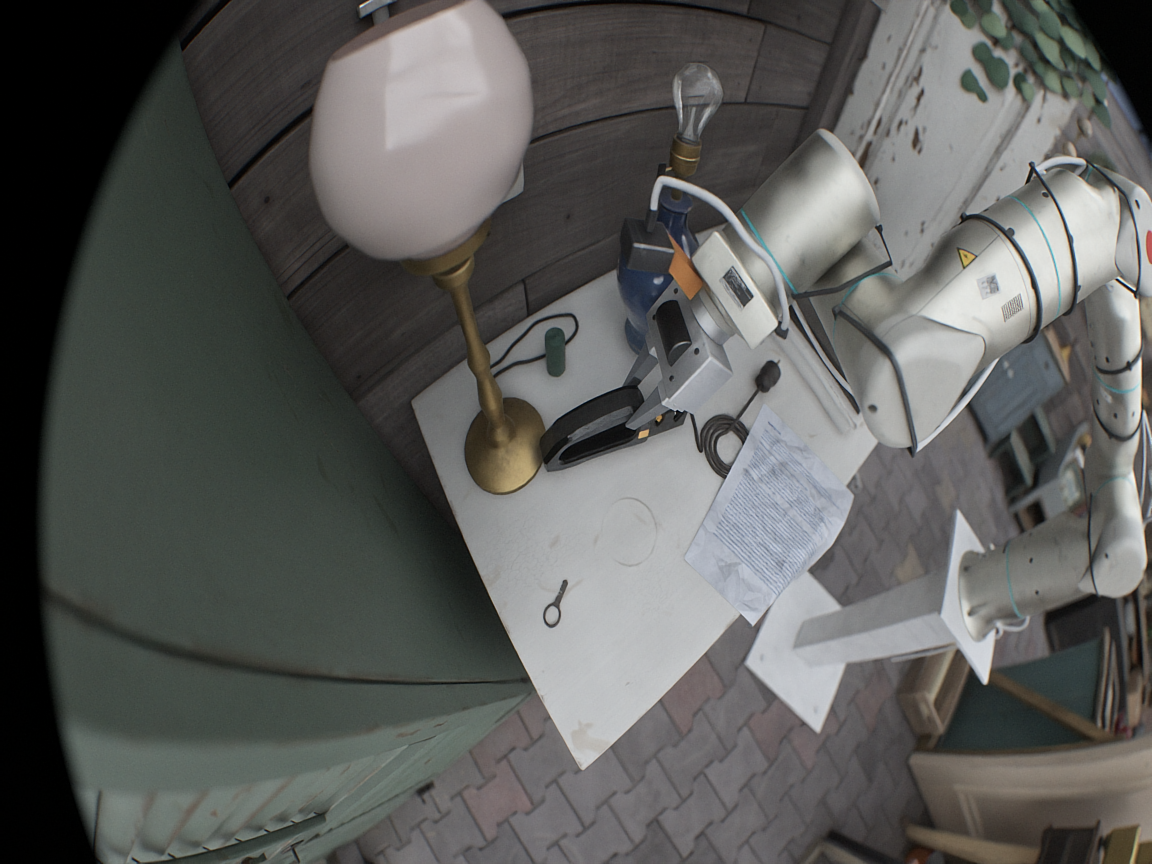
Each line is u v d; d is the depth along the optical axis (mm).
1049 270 126
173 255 60
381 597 295
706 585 510
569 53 288
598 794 1033
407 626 328
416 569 446
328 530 236
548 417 548
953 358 202
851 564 1353
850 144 564
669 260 301
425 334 470
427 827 920
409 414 551
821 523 557
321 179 116
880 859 765
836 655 1022
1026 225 130
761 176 681
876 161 538
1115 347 125
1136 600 702
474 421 519
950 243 192
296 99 130
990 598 462
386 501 434
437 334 497
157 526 55
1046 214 111
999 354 196
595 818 1013
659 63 355
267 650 115
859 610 922
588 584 491
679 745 1103
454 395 540
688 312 387
